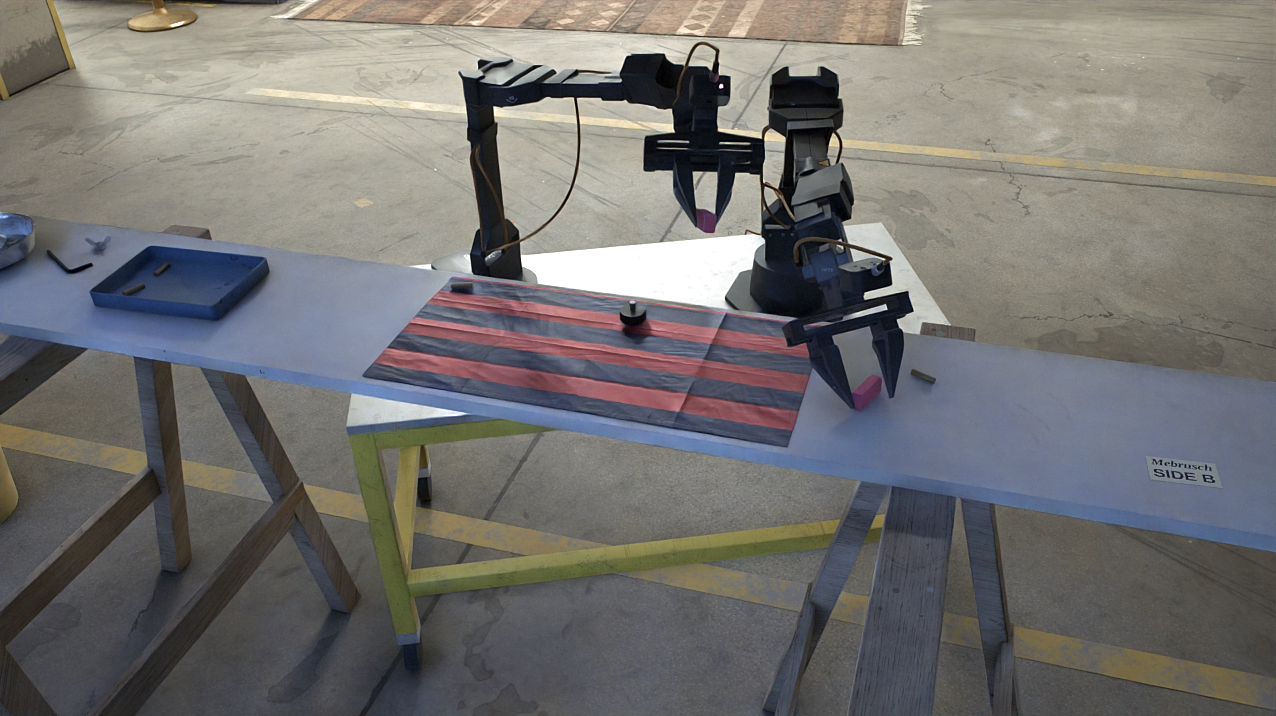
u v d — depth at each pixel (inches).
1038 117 151.45
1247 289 111.47
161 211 135.71
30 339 58.02
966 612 76.58
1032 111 153.35
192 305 57.10
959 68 168.98
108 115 164.45
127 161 149.38
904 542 43.02
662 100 55.80
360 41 190.68
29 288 61.09
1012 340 105.10
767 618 76.74
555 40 187.43
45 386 104.14
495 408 50.41
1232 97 155.18
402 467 79.44
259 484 90.85
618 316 56.37
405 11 204.67
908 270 74.94
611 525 85.27
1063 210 127.61
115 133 158.21
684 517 85.75
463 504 87.92
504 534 84.79
